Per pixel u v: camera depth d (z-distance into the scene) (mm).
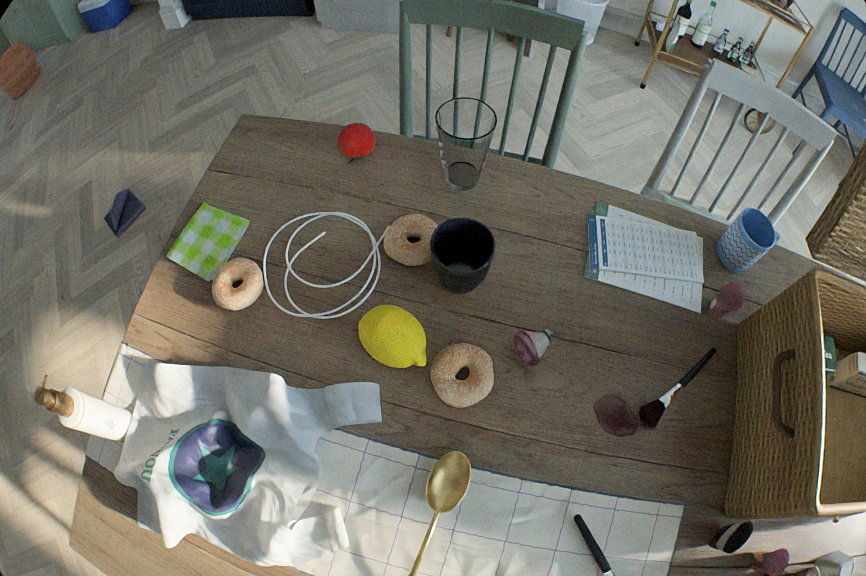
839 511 335
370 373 631
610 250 702
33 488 1149
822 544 490
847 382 543
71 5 2159
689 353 641
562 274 692
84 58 2225
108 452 565
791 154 1829
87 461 556
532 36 843
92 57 2211
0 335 1400
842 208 396
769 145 1839
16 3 1821
